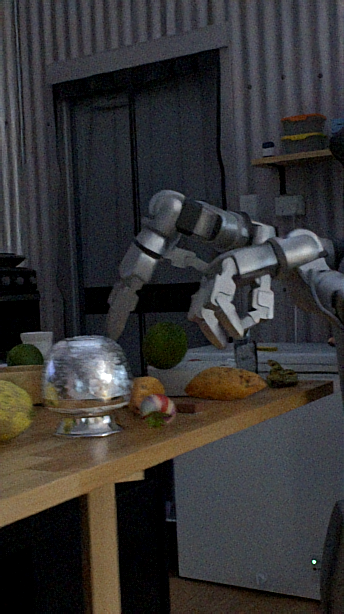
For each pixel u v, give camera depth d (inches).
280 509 108.16
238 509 111.46
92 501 38.40
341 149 47.79
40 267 155.28
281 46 126.83
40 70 152.75
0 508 25.98
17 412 35.65
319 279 39.27
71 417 36.71
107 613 38.82
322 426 104.45
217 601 108.82
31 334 66.79
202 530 114.63
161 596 59.43
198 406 41.03
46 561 48.36
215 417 40.43
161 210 47.36
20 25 153.99
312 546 106.06
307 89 125.31
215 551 113.71
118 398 36.43
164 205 47.33
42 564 48.04
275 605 106.58
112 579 38.93
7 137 151.89
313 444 105.23
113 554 38.94
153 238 47.52
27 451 34.06
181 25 135.86
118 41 143.35
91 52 146.49
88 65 145.42
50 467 30.64
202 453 113.96
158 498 59.17
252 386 45.51
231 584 112.66
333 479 104.06
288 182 127.41
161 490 59.07
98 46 144.96
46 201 153.63
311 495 105.75
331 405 103.67
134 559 56.47
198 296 39.71
